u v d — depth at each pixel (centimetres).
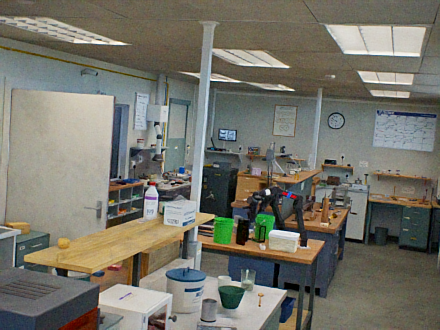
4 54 495.4
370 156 955.9
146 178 753.9
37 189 505.9
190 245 338.7
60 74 578.9
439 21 274.7
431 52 378.1
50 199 502.0
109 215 659.8
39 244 474.5
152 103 799.3
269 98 1006.9
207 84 331.8
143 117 773.6
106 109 478.4
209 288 320.2
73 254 213.4
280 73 626.6
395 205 891.6
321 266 604.5
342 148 970.3
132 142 752.4
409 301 617.7
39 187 505.1
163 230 274.8
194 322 265.3
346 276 701.0
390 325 535.6
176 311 276.6
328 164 964.5
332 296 612.8
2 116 501.6
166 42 440.1
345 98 963.8
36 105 501.1
